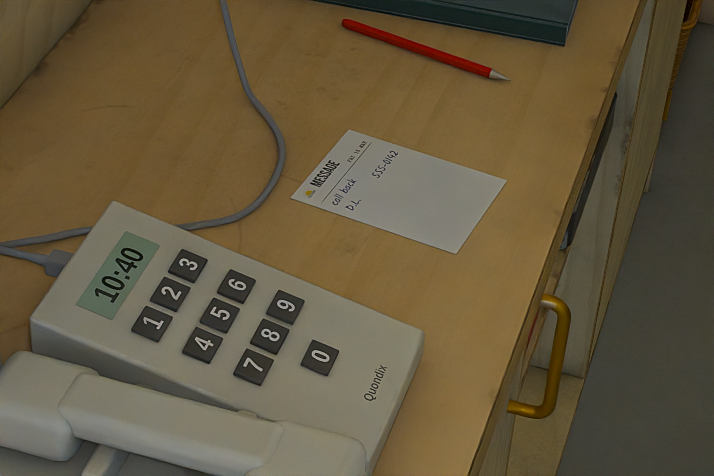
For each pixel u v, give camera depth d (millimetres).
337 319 1014
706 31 3061
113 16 1320
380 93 1259
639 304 2476
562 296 2136
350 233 1131
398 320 1028
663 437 2271
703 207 2662
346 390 975
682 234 2607
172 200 1148
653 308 2471
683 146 2784
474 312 1077
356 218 1143
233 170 1177
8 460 933
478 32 1330
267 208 1147
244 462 889
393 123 1230
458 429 997
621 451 2247
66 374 932
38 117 1213
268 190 1155
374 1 1339
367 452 946
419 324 1066
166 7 1334
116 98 1236
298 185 1168
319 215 1144
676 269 2542
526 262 1118
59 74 1255
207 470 898
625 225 2293
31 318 955
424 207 1156
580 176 1217
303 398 963
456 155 1205
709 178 2721
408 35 1322
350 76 1274
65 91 1239
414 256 1117
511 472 2073
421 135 1221
